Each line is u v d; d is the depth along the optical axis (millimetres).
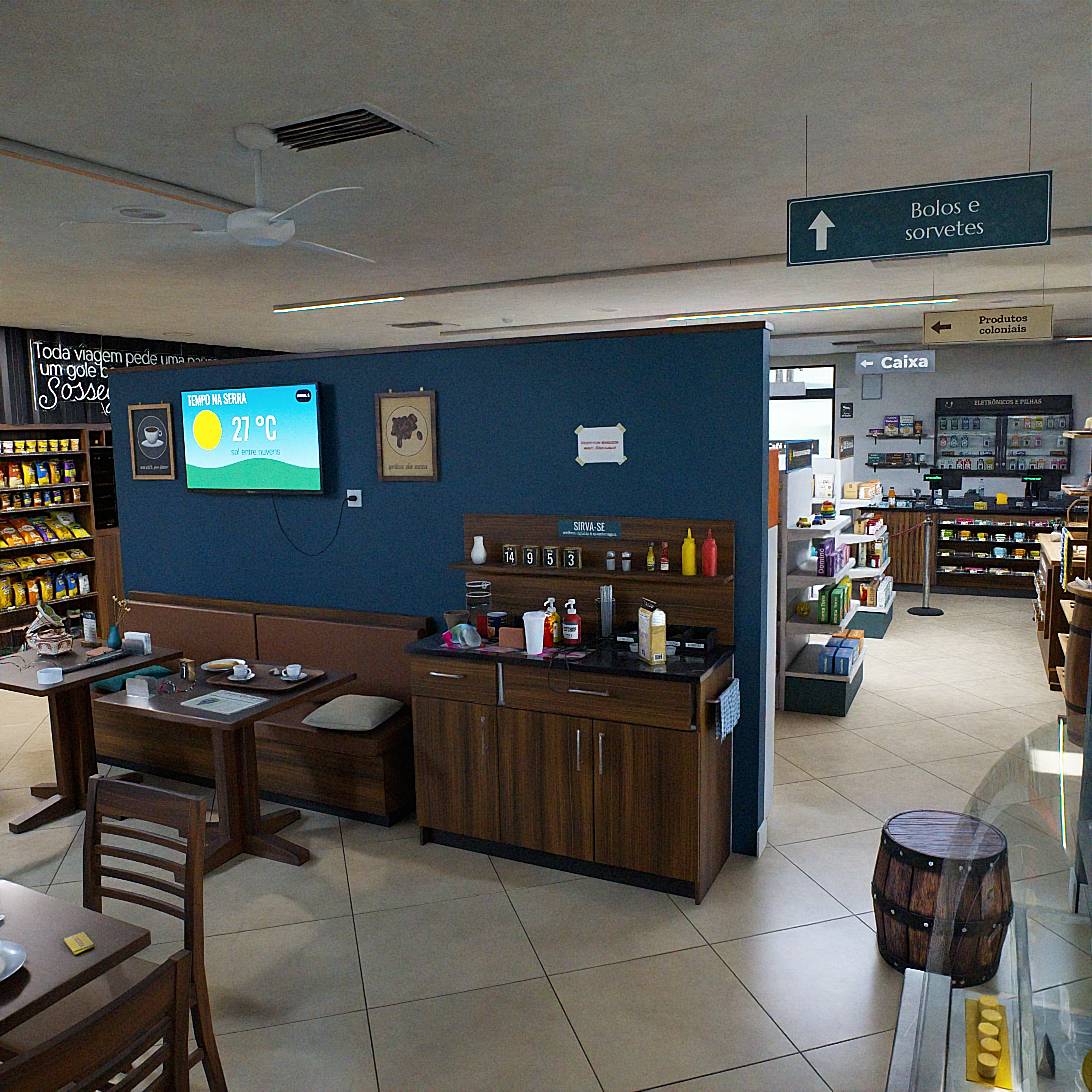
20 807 4434
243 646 4816
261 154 2916
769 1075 2500
